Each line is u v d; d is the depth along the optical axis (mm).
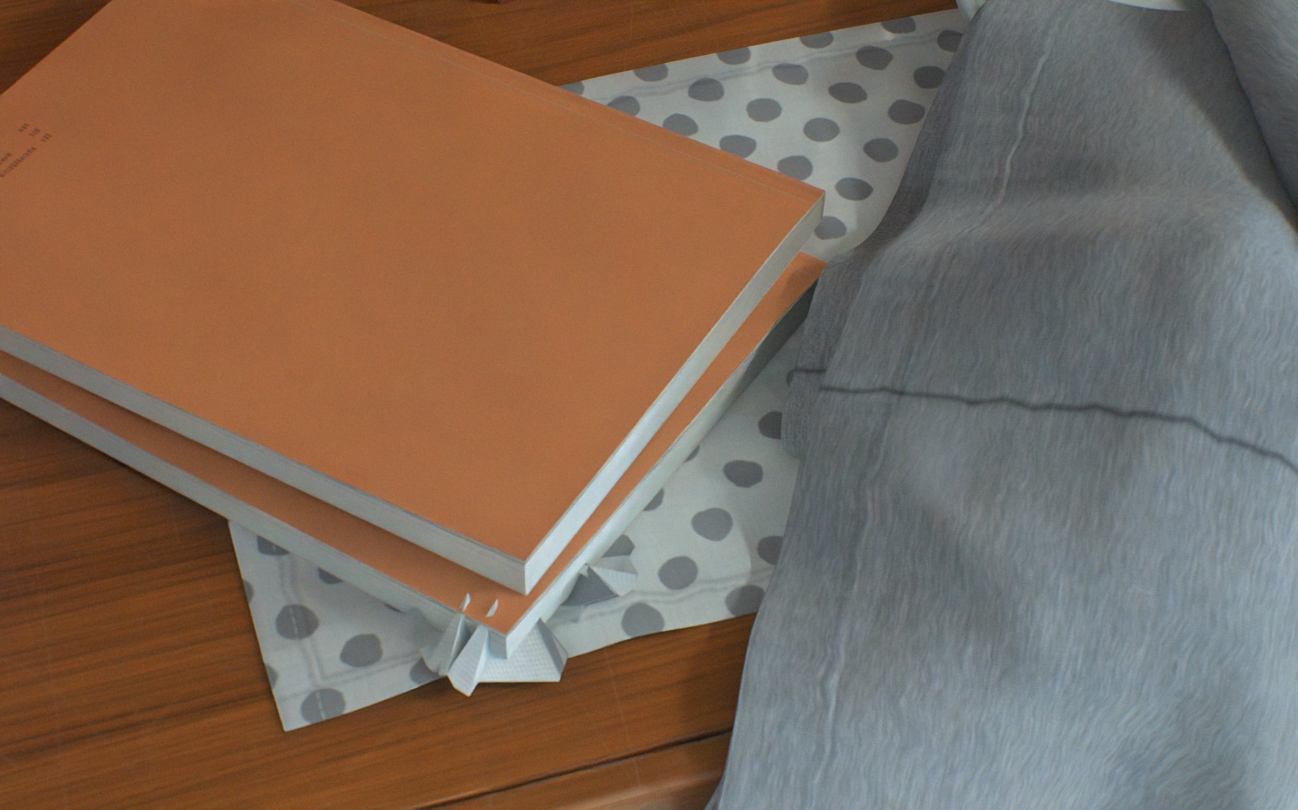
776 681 567
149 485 615
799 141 707
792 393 619
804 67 730
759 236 642
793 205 652
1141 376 584
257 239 640
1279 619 584
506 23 743
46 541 602
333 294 627
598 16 746
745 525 609
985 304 609
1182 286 586
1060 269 601
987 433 594
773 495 615
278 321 621
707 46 737
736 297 627
